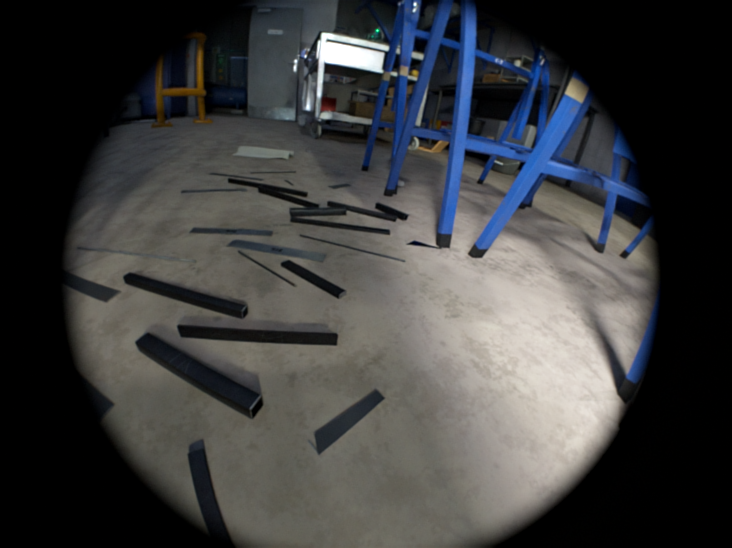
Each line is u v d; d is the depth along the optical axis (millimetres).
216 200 727
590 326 453
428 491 209
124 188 742
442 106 4994
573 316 474
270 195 814
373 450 235
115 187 744
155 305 348
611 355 388
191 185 822
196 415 235
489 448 247
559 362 363
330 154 1723
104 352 267
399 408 276
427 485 213
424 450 240
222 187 837
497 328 414
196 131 2194
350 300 424
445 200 622
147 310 338
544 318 456
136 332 303
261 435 232
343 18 6167
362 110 2484
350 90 3871
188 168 1011
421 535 178
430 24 4053
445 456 237
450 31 4143
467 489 212
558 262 698
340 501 195
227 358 298
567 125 396
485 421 273
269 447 224
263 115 4741
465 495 207
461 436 256
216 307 351
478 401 295
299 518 180
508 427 269
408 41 861
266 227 615
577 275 644
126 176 854
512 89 2682
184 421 228
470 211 995
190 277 414
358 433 248
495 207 1124
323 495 198
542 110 1114
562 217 1222
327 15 4087
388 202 933
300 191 845
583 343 407
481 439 255
